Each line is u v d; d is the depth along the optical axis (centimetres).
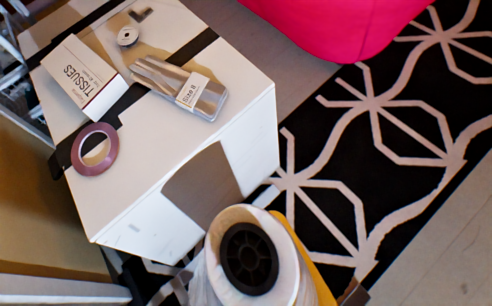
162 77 77.0
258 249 50.6
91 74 77.5
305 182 107.5
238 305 46.4
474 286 81.8
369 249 91.9
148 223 71.4
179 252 98.4
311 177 107.9
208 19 170.3
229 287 48.0
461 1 134.4
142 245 76.7
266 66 141.4
